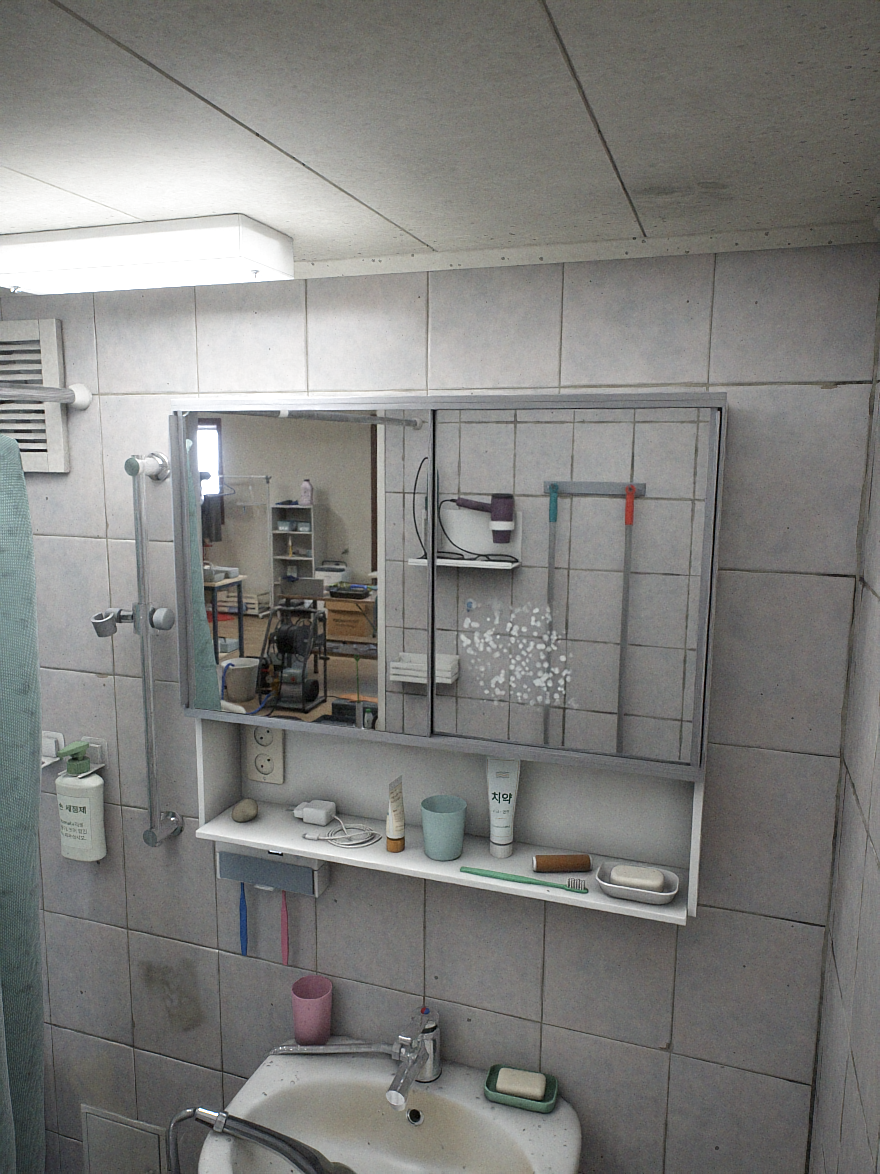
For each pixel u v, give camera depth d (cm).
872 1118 84.9
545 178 91.7
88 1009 175.3
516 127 77.2
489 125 76.8
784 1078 130.0
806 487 116.8
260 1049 162.2
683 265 117.7
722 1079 133.1
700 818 116.4
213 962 162.8
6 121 76.9
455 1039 147.8
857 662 112.4
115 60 64.5
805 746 121.8
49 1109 183.3
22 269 117.9
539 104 72.0
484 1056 146.4
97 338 150.7
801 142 80.6
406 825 143.9
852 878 105.7
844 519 115.8
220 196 99.3
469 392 130.2
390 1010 151.3
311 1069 145.3
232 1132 130.9
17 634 138.9
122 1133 176.2
